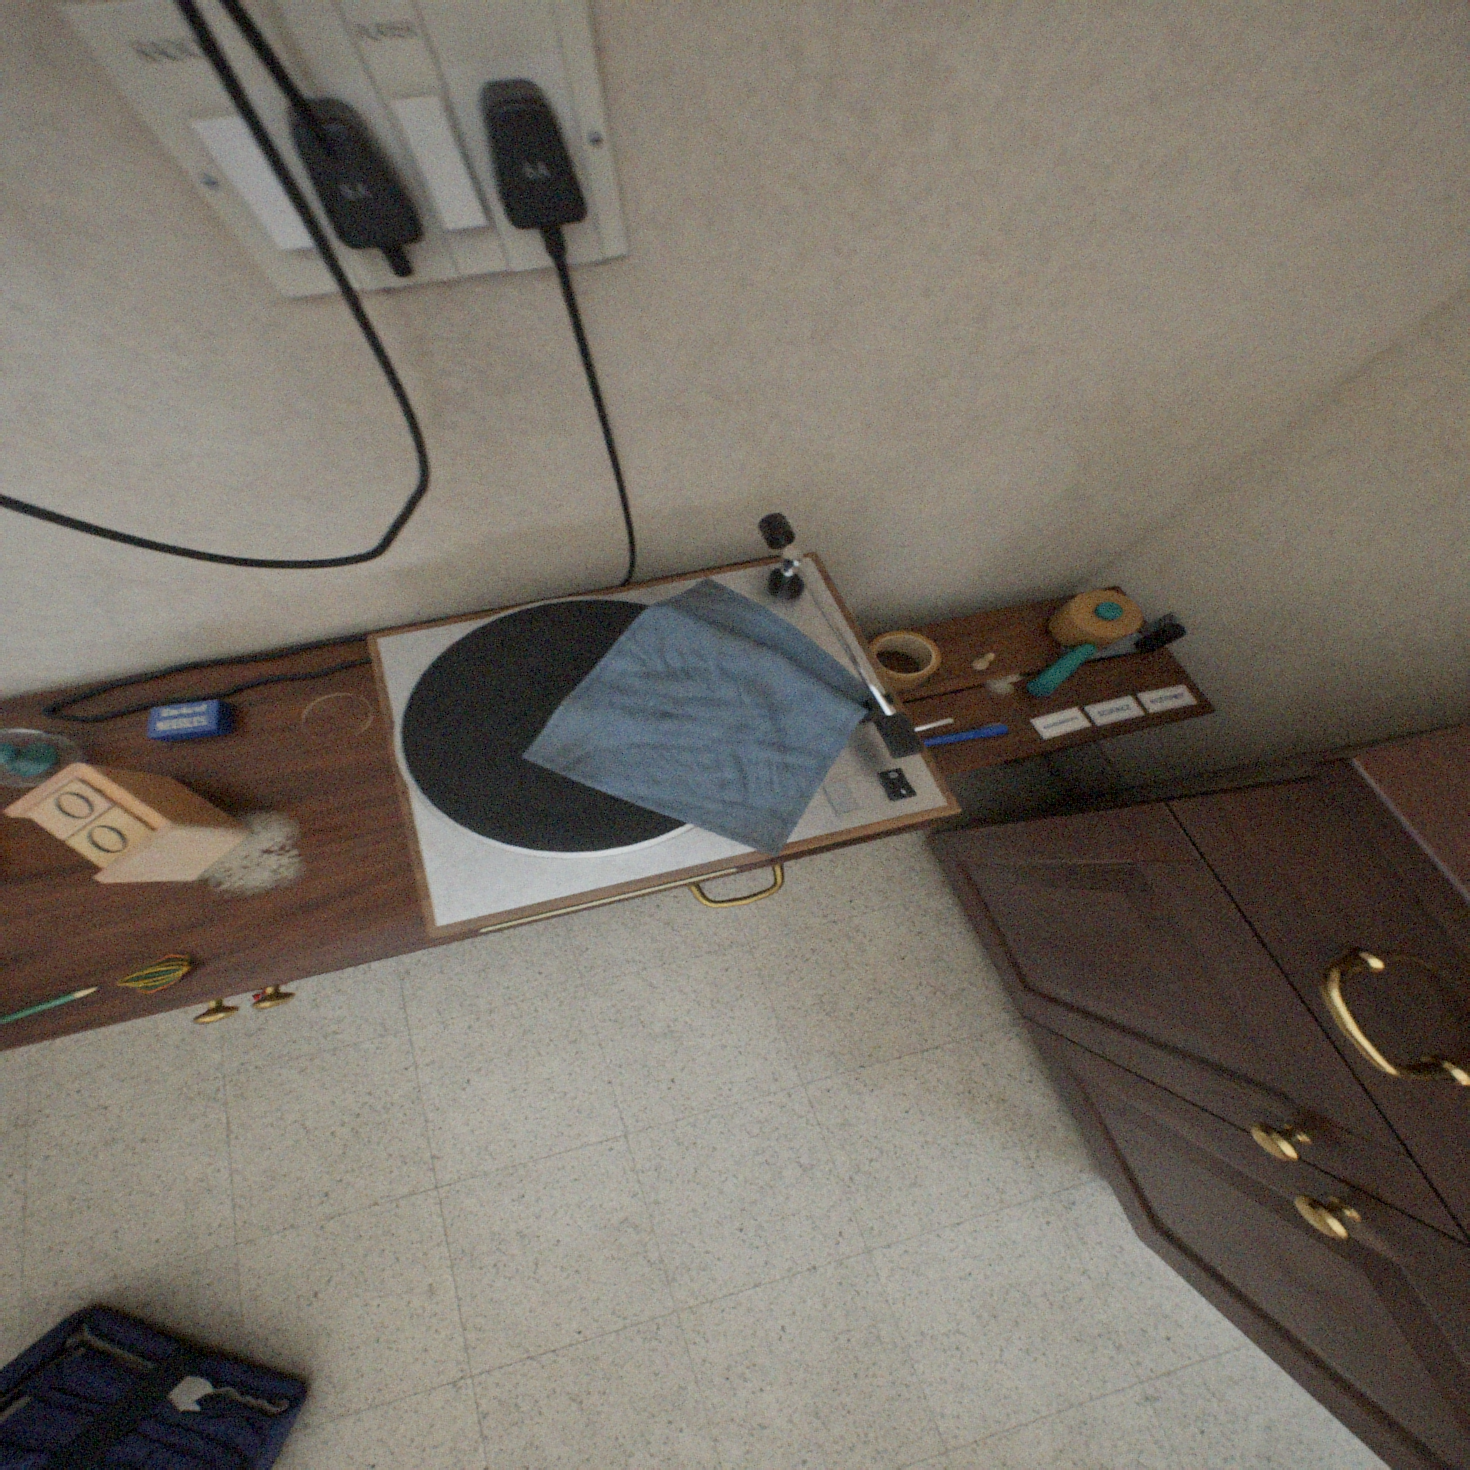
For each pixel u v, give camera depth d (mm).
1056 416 459
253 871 432
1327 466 538
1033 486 557
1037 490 566
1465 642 494
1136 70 243
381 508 386
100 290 234
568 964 975
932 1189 866
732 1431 766
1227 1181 545
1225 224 325
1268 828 365
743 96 222
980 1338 804
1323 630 592
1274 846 366
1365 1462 763
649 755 362
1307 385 499
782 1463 755
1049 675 679
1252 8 232
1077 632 701
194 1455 668
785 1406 776
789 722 385
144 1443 663
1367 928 330
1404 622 528
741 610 423
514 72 196
